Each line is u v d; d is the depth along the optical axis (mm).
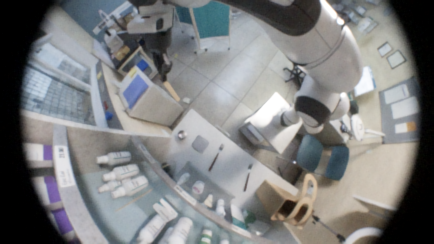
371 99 461
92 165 150
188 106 1617
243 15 2404
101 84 613
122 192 140
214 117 1552
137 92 719
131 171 216
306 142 961
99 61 763
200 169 550
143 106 808
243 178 525
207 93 1663
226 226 195
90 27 752
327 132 856
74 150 90
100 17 816
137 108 752
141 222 164
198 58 1889
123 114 662
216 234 292
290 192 471
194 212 374
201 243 138
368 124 447
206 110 1586
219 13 1140
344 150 593
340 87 92
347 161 507
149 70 1662
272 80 1692
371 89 416
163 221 190
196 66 1832
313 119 172
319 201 584
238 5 58
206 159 566
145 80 793
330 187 581
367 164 304
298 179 1139
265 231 354
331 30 52
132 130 626
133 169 227
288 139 701
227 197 495
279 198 305
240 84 1686
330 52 69
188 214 339
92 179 137
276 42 105
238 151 571
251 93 1634
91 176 140
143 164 432
